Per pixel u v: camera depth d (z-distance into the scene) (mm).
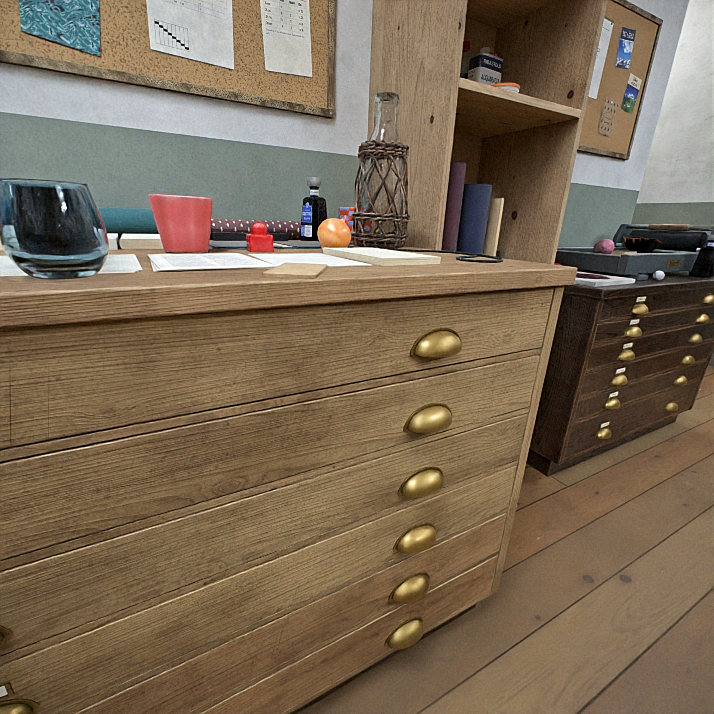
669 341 1649
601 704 833
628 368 1545
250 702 660
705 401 2345
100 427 409
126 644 507
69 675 481
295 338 486
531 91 1358
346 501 620
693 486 1557
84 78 957
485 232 1231
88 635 477
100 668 499
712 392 2481
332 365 526
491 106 1143
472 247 1217
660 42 1914
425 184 1118
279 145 1220
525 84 1374
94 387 394
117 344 392
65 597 448
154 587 500
